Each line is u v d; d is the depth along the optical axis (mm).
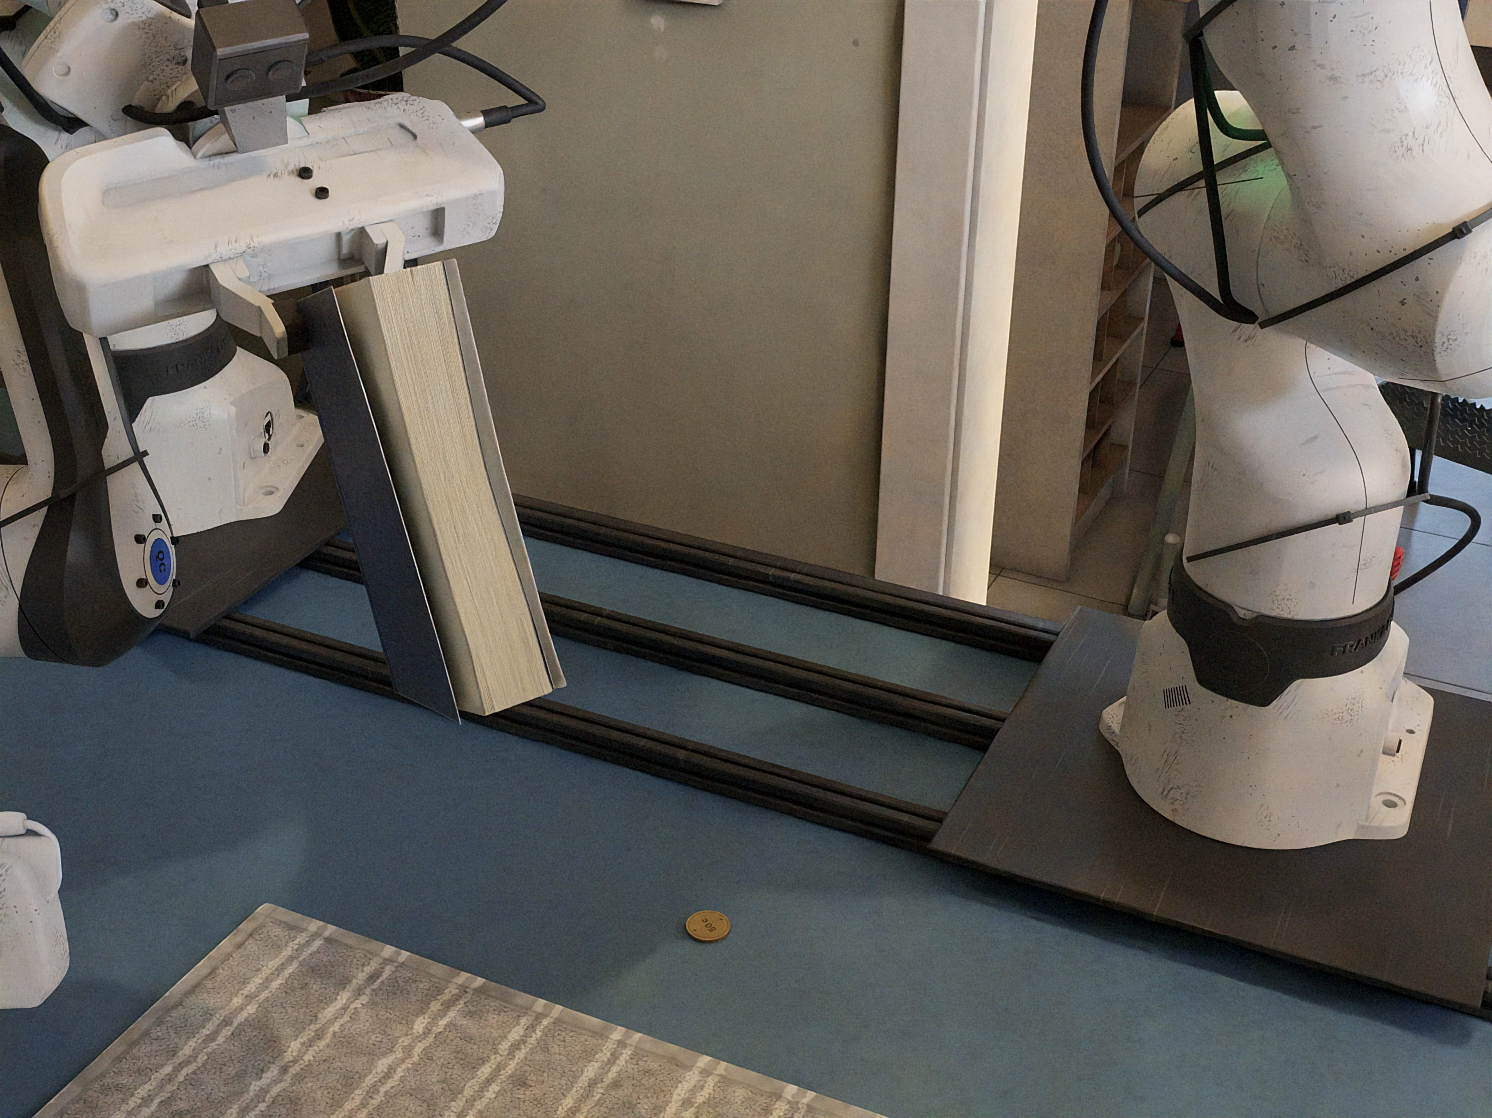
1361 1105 899
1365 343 864
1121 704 1140
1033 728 1130
